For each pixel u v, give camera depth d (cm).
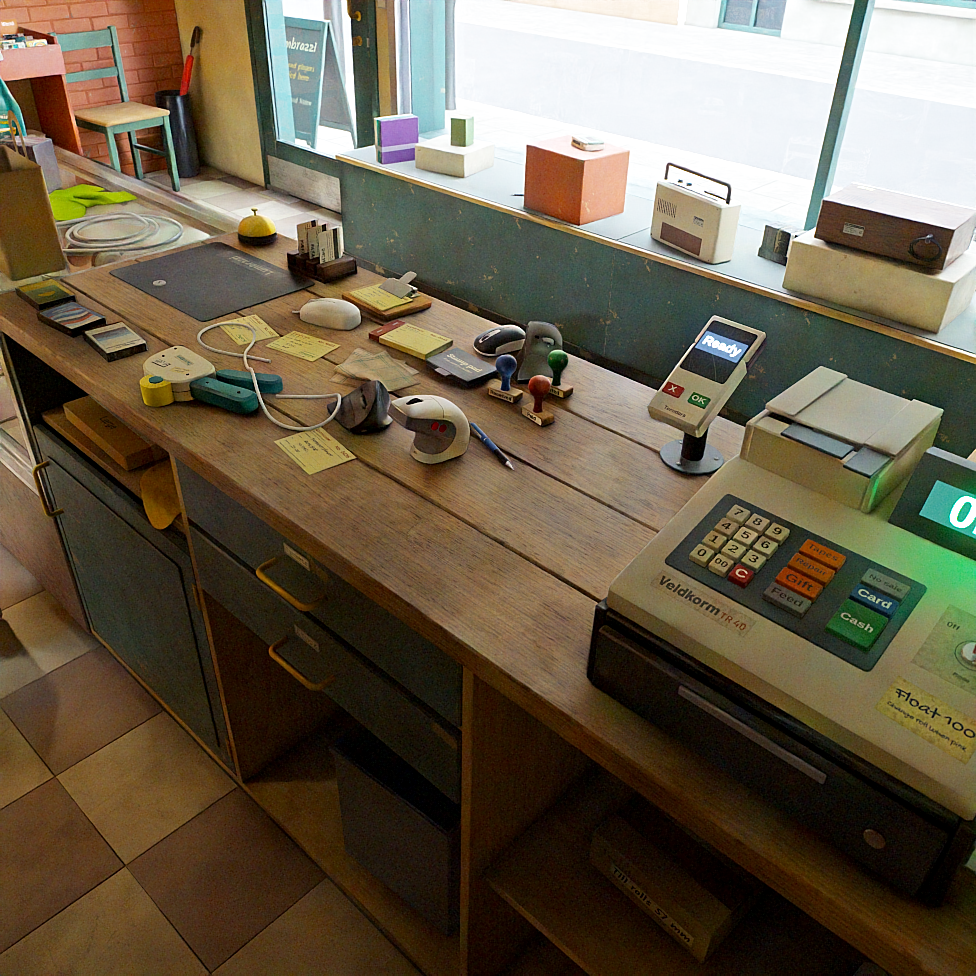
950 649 74.3
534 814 131.5
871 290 269.4
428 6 414.8
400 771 172.2
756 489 90.0
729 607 80.3
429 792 178.1
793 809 76.4
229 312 163.5
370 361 147.5
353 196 412.3
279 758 184.5
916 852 69.0
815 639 76.6
